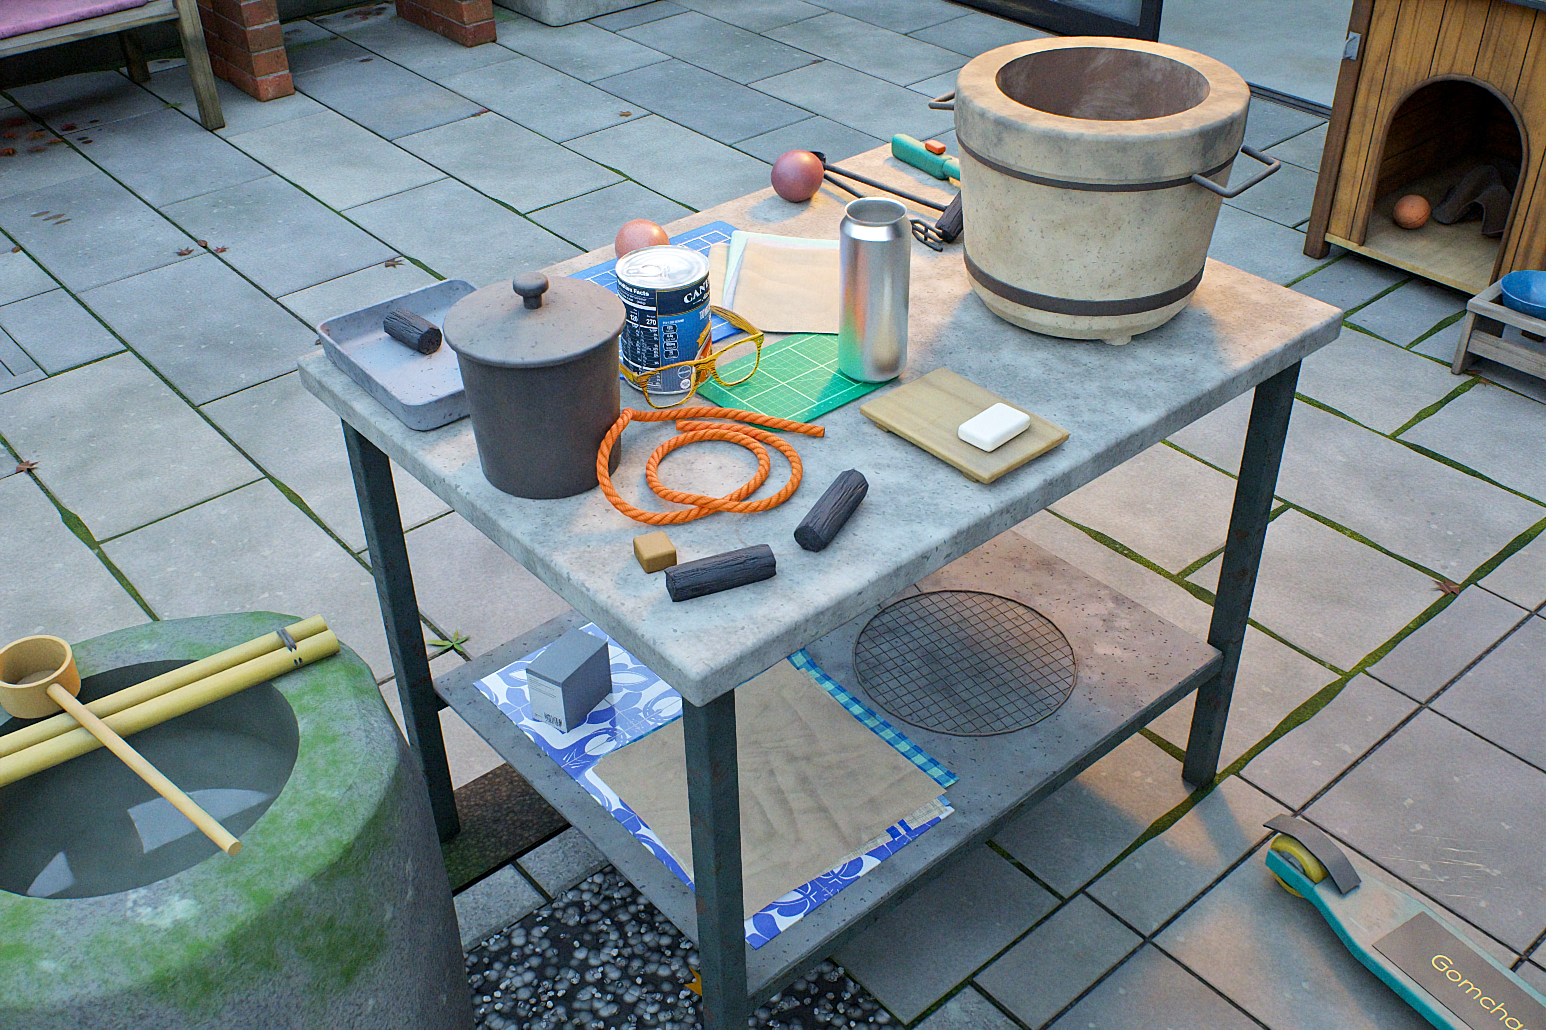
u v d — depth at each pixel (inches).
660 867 62.07
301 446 105.30
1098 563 93.24
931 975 68.72
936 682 70.93
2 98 161.55
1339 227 123.85
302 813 47.12
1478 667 85.01
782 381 58.34
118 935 43.39
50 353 116.50
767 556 48.00
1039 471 53.37
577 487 52.33
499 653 73.05
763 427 55.69
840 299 56.73
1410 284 122.53
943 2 183.84
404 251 130.05
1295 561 93.18
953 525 50.83
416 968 51.08
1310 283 122.90
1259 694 83.49
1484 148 137.00
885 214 56.47
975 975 68.86
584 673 68.01
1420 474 100.59
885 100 157.40
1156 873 73.32
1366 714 82.07
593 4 179.52
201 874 45.19
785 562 49.31
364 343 61.22
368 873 47.78
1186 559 93.43
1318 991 67.69
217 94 152.01
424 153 147.52
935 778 65.78
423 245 130.95
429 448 55.14
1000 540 79.84
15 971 42.51
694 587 47.42
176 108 158.93
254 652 52.30
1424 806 76.62
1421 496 98.55
